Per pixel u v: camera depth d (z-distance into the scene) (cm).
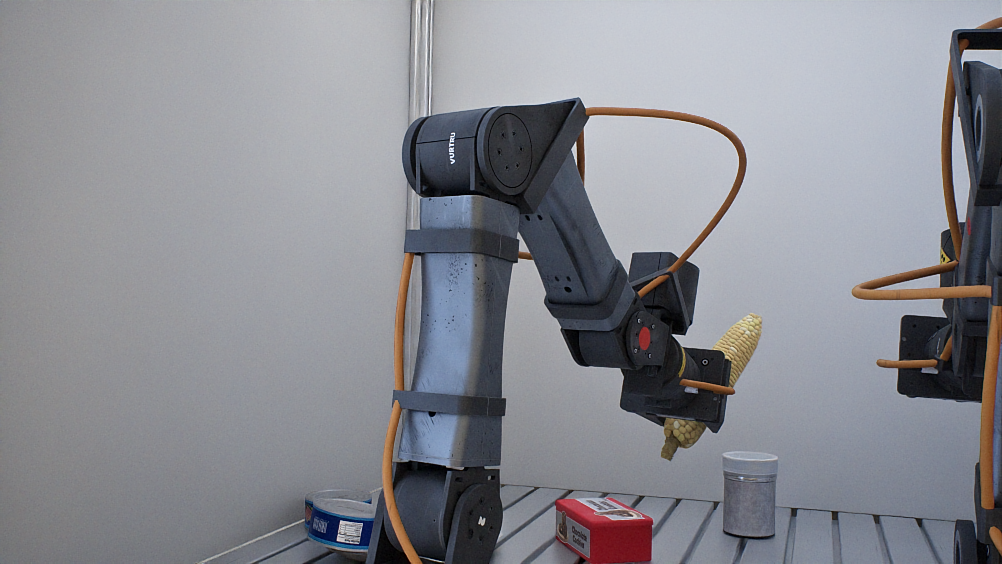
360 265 146.5
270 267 122.6
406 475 71.2
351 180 143.3
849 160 143.5
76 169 90.5
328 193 136.7
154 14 100.7
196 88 107.6
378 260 152.4
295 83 127.7
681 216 151.0
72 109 89.9
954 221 70.1
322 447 136.1
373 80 149.8
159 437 102.4
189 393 107.2
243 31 116.2
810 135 145.3
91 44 92.1
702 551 118.5
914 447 139.9
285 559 111.2
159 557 102.7
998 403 56.4
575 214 80.0
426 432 70.1
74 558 91.0
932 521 137.8
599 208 155.1
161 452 102.8
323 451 136.3
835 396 143.4
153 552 101.8
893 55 141.9
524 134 73.0
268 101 121.6
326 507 111.2
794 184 145.9
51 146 87.5
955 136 139.1
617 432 153.5
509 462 158.9
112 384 95.5
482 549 69.3
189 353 107.1
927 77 140.4
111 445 95.5
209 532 111.1
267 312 122.1
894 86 141.8
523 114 72.9
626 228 153.7
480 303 70.2
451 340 71.1
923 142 140.4
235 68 114.7
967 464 137.7
